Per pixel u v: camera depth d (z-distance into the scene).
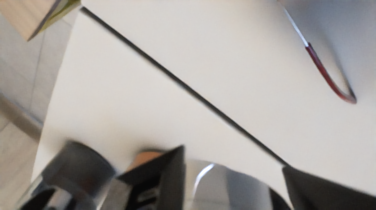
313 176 0.053
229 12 0.150
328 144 0.182
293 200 0.060
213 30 0.160
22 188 1.584
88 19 0.186
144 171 0.054
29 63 1.509
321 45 0.143
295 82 0.163
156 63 0.196
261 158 0.214
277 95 0.173
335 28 0.134
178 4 0.157
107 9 0.175
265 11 0.142
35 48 1.407
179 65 0.185
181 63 0.183
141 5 0.165
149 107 0.221
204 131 0.217
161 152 0.254
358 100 0.154
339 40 0.137
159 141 0.244
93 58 0.208
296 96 0.168
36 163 0.388
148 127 0.237
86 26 0.191
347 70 0.146
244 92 0.180
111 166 0.305
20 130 1.738
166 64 0.188
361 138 0.170
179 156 0.050
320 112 0.169
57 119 0.284
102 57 0.204
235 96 0.185
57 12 0.281
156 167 0.053
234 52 0.165
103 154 0.294
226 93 0.186
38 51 1.414
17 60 1.535
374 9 0.121
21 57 1.502
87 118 0.262
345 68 0.145
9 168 1.595
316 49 0.145
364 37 0.131
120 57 0.198
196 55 0.175
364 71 0.142
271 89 0.172
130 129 0.248
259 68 0.165
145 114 0.228
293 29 0.143
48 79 1.537
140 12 0.169
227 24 0.155
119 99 0.228
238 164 0.228
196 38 0.167
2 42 1.481
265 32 0.150
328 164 0.194
